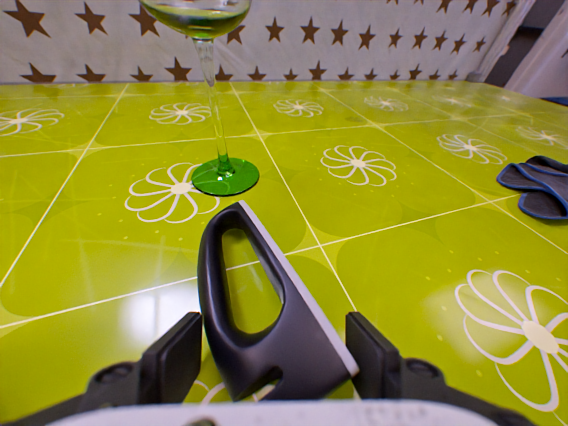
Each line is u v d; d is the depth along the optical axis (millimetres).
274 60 512
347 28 515
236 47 470
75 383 103
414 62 635
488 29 639
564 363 124
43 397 98
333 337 90
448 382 114
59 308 126
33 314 123
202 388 105
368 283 152
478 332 133
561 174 255
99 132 285
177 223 180
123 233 169
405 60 622
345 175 252
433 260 171
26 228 165
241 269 153
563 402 110
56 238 161
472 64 709
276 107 404
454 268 167
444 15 569
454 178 265
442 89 618
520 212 225
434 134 364
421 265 167
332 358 86
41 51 380
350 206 212
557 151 351
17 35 358
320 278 153
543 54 1786
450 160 299
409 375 64
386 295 147
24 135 266
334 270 158
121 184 211
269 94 461
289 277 109
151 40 417
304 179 240
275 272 113
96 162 235
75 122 302
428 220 205
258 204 204
